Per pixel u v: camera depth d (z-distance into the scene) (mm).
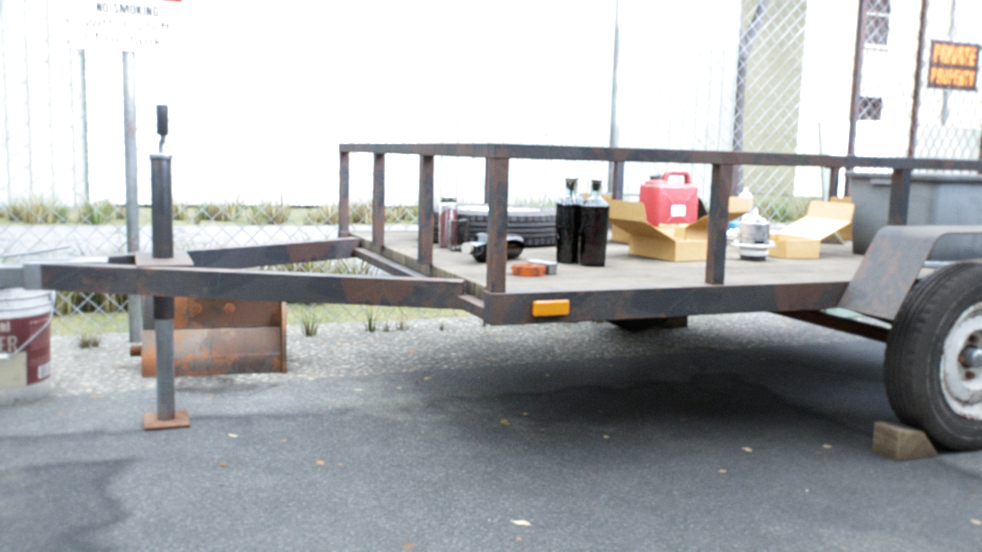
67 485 2031
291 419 2574
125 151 3398
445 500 2009
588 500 2034
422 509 1954
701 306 2216
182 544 1748
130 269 2274
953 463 2363
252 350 3075
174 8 3385
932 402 2358
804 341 3921
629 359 3469
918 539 1875
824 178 4567
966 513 2023
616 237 3341
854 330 2824
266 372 3089
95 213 8511
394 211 9603
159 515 1882
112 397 2738
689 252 2752
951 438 2409
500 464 2252
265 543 1764
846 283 2388
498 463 2259
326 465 2208
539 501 2019
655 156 2113
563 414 2705
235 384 2934
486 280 2024
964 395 2438
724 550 1794
